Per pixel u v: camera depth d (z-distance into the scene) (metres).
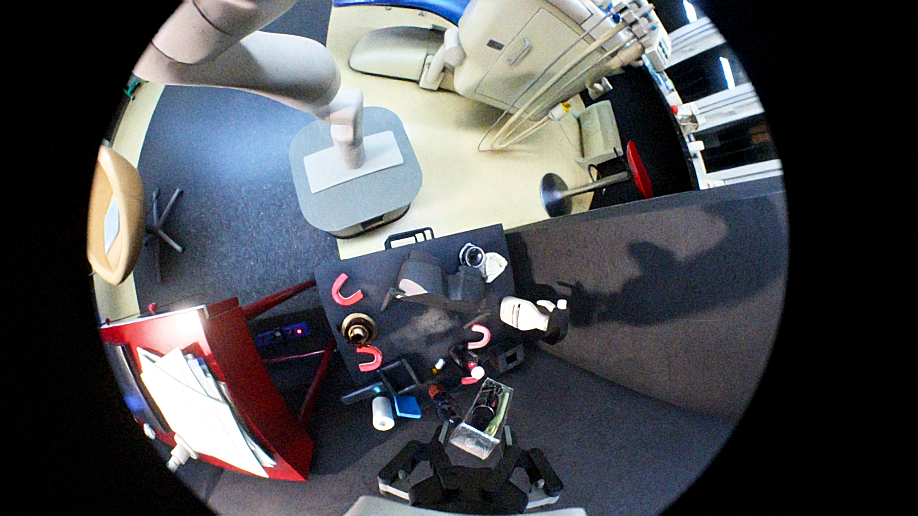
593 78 0.408
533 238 0.525
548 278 0.496
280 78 0.111
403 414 0.318
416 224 1.005
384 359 0.385
